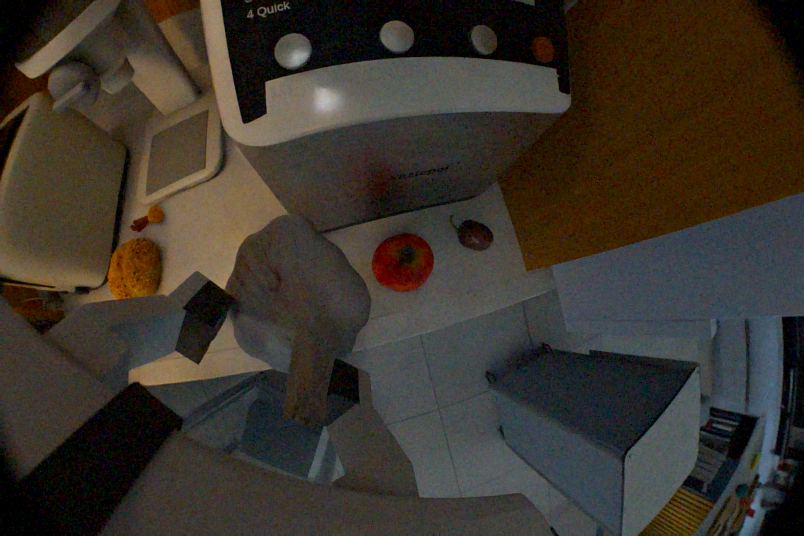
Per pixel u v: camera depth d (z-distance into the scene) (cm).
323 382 6.0
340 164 15.8
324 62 10.0
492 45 11.1
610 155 16.4
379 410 111.7
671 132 10.4
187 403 95.8
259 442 79.0
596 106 15.8
